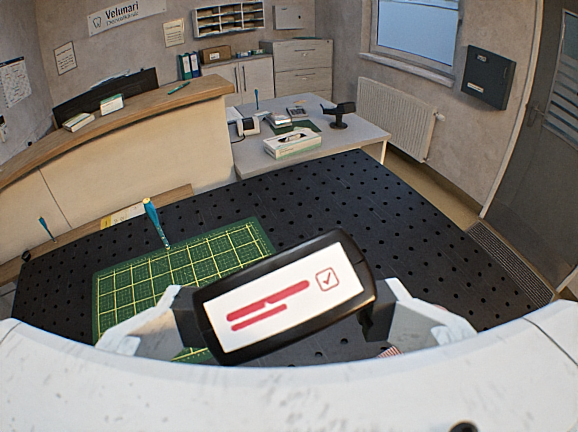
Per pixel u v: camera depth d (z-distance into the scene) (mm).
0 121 891
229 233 617
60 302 444
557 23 649
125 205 961
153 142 881
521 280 1385
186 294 86
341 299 72
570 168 1005
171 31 2199
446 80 1706
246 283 73
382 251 569
